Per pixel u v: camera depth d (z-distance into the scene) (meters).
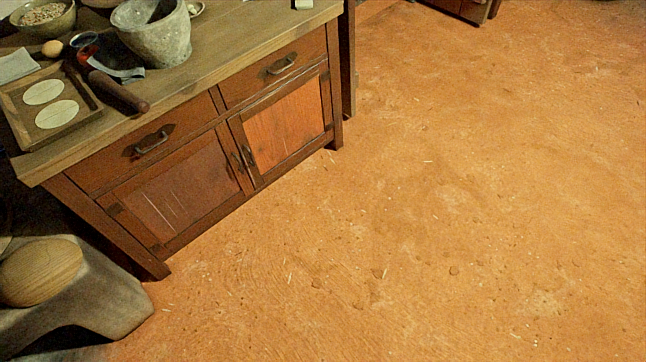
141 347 1.075
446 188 1.322
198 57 0.887
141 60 0.873
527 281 1.095
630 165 1.314
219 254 1.239
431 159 1.409
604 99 1.522
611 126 1.431
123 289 0.987
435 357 0.992
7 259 0.806
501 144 1.424
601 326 1.006
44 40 1.001
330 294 1.123
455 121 1.519
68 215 0.978
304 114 1.210
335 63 1.151
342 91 1.468
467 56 1.776
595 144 1.384
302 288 1.142
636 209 1.208
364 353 1.013
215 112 0.944
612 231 1.169
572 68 1.657
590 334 0.996
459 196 1.296
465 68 1.722
